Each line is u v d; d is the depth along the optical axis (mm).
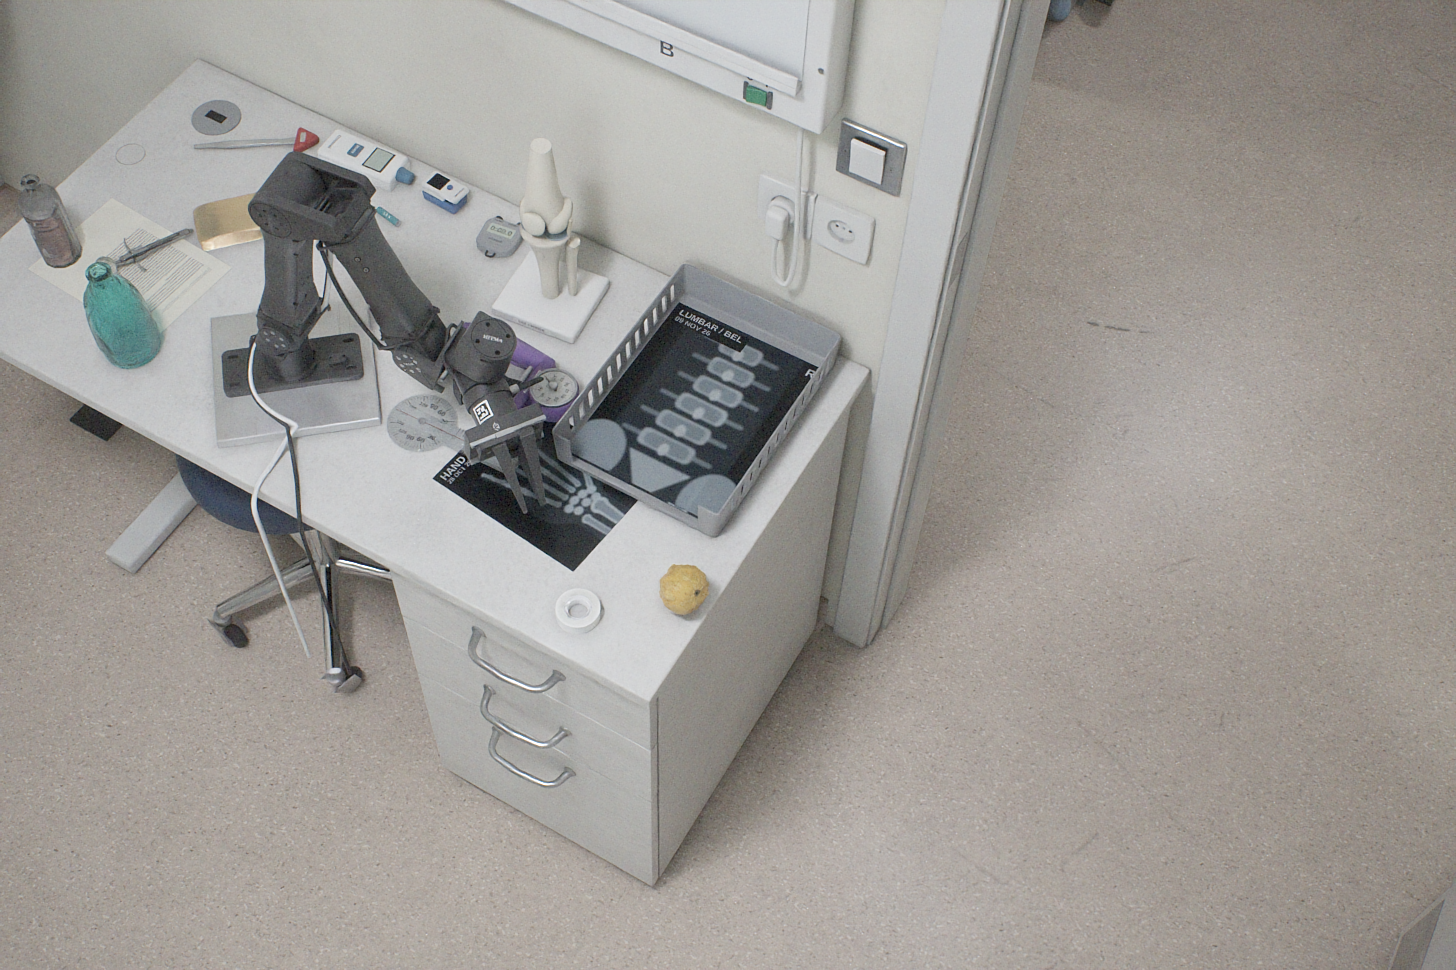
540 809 2663
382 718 2846
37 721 2826
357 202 1947
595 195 2377
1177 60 3795
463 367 2067
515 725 2428
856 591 2803
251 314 2343
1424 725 2890
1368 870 2743
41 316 2353
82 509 3059
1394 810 2802
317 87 2539
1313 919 2694
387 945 2631
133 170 2511
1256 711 2897
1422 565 3070
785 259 2262
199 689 2866
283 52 2516
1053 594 3015
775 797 2785
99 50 2795
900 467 2466
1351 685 2929
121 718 2833
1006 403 3248
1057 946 2659
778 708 2876
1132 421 3232
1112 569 3047
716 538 2181
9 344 2324
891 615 2959
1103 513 3114
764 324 2358
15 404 3184
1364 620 3002
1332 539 3096
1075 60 3786
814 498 2439
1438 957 2390
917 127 1952
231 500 2468
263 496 2210
